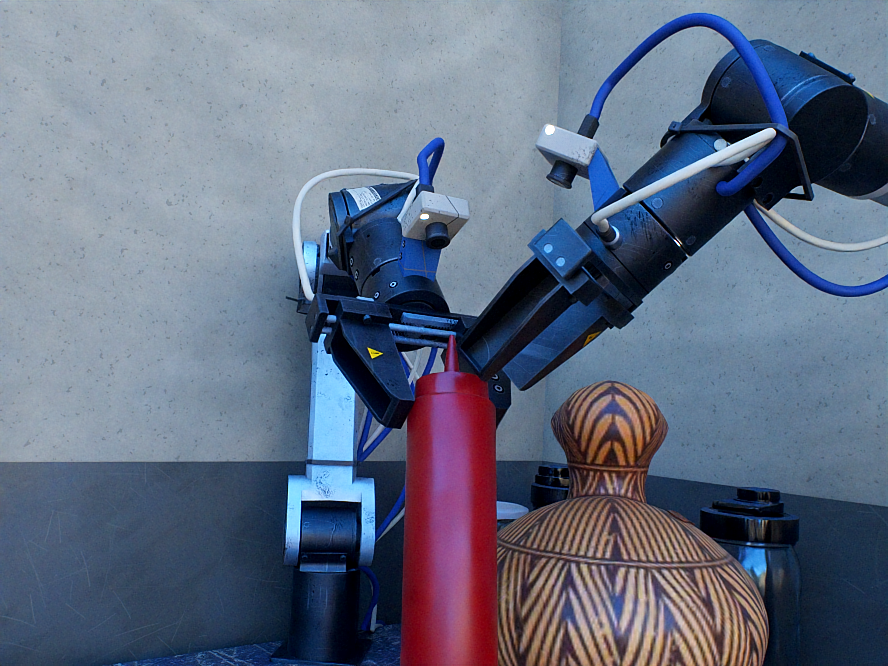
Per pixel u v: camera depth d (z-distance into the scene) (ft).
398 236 2.021
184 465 2.918
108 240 2.788
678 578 1.797
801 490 2.906
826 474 2.839
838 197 2.891
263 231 3.126
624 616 1.730
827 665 2.774
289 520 2.761
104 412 2.765
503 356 1.515
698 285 3.327
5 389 2.589
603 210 1.363
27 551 2.610
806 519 2.878
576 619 1.746
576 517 1.980
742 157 1.409
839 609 2.759
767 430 3.030
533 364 1.748
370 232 2.042
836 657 2.753
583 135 1.666
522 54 3.949
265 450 3.107
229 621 3.001
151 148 2.882
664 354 3.432
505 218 3.856
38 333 2.650
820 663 2.794
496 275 3.813
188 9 2.975
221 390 3.011
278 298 3.156
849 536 2.754
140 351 2.841
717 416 3.204
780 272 3.044
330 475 2.871
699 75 3.413
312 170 3.258
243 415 3.059
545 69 4.038
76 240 2.727
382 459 3.416
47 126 2.683
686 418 3.318
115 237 2.802
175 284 2.920
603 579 1.784
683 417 3.330
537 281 1.536
